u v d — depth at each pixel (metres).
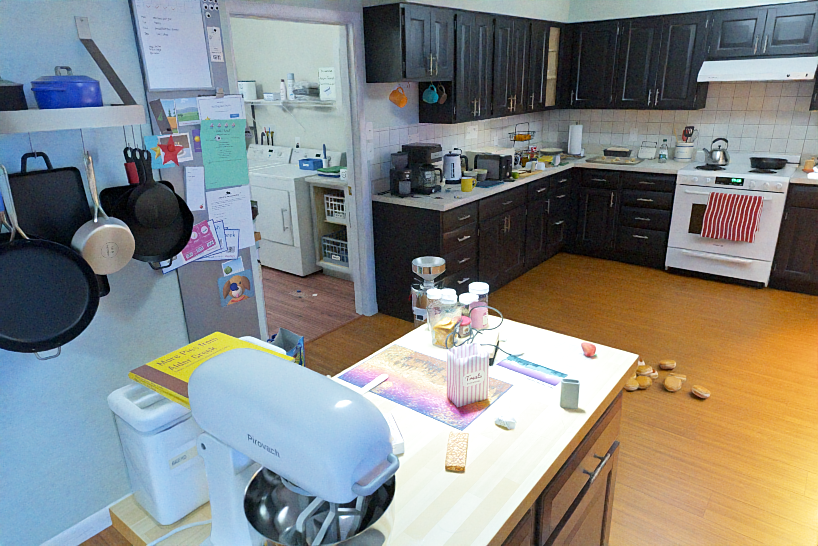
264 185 4.955
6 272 1.680
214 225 2.378
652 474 2.474
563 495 1.315
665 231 4.836
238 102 2.359
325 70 4.849
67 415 2.068
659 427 2.796
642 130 5.286
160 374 1.052
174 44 2.094
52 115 1.636
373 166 3.910
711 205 4.440
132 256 1.966
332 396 0.753
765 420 2.836
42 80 1.670
